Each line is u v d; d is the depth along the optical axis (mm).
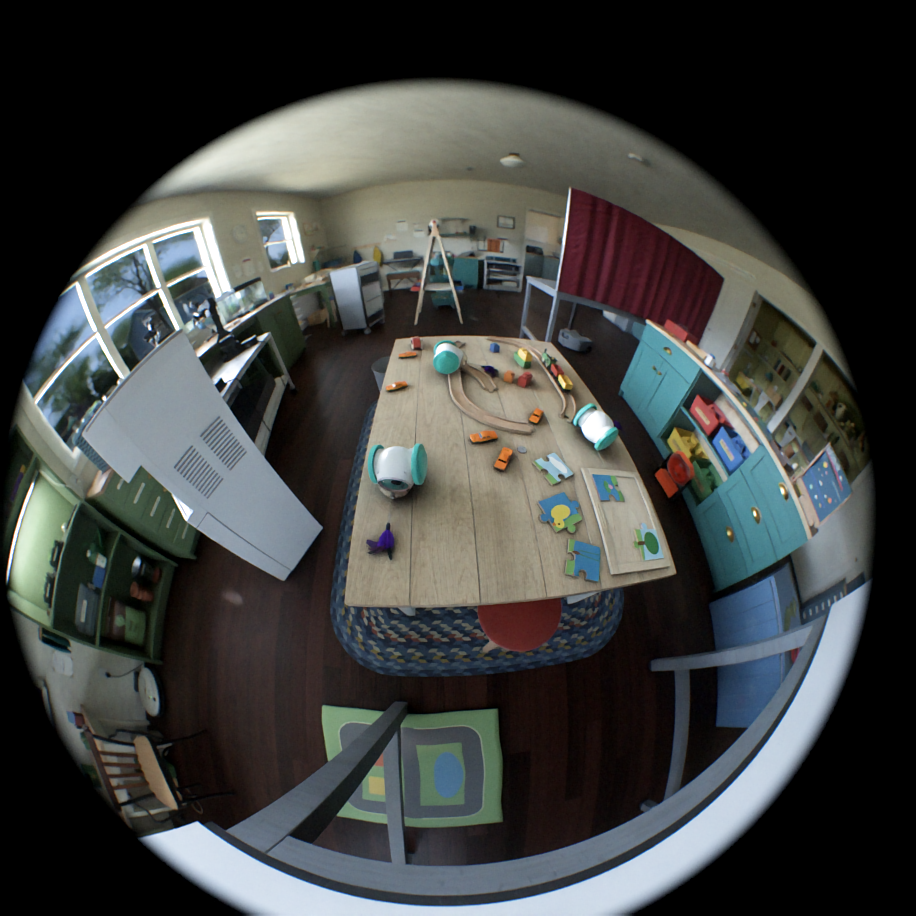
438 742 700
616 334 2714
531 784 574
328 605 981
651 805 303
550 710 738
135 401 232
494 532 520
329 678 829
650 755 518
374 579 480
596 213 516
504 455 592
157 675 663
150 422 295
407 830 472
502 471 598
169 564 1006
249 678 794
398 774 492
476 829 469
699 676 652
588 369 1915
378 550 495
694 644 748
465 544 510
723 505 799
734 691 439
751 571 570
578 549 486
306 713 745
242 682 779
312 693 792
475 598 456
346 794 201
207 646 842
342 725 725
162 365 260
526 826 450
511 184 1604
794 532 295
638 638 830
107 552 530
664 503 1165
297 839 68
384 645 899
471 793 572
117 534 583
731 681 491
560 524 516
